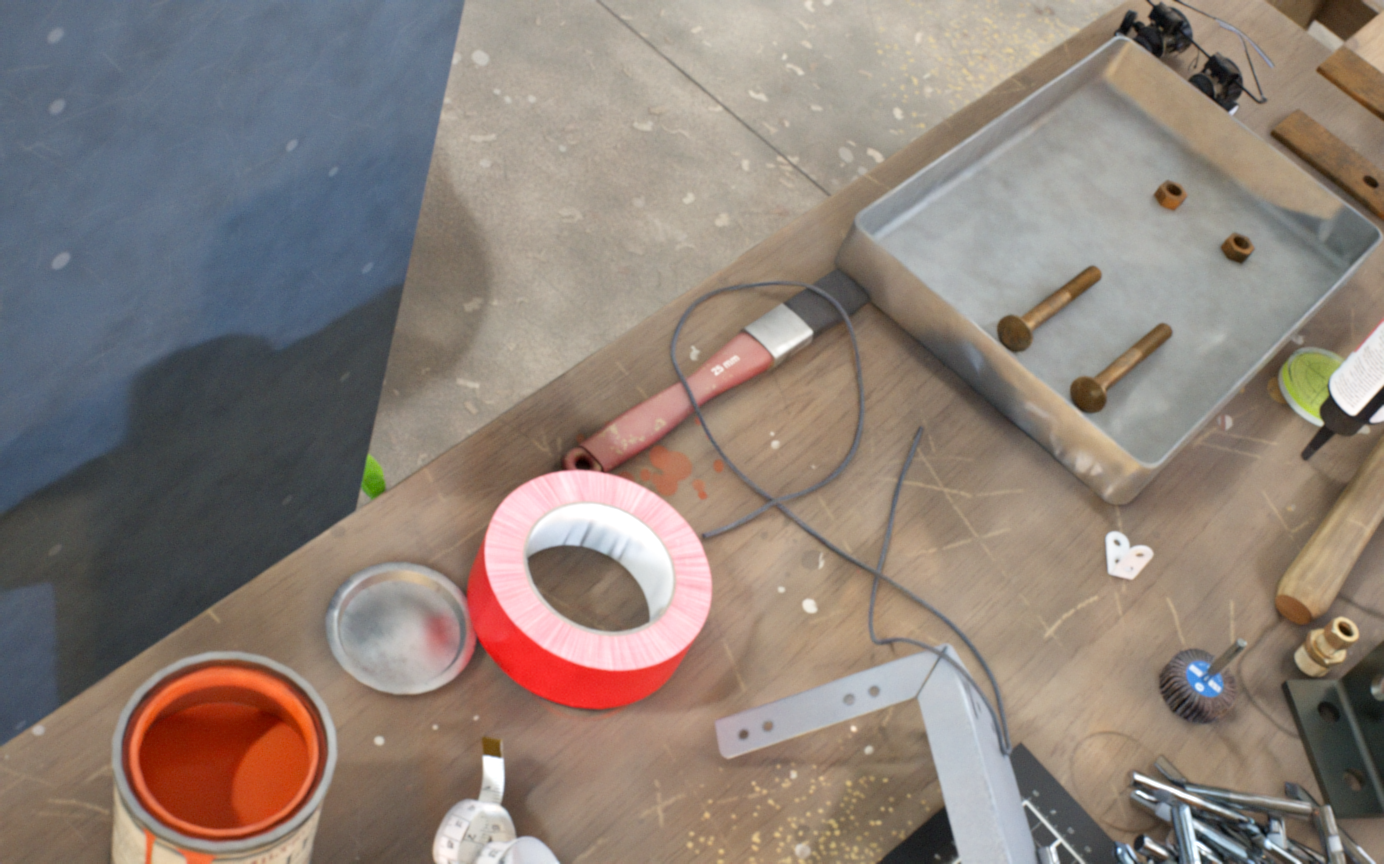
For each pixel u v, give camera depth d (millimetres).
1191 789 925
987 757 833
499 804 823
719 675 910
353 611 874
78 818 776
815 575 966
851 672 933
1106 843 907
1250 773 964
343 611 872
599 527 920
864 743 909
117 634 1236
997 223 1180
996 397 1071
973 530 1016
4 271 859
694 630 875
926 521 1011
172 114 874
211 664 730
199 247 975
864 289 1102
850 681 863
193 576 1265
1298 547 1078
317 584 879
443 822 784
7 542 1037
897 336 1095
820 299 1075
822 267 1115
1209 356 1156
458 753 844
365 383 1261
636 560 924
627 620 916
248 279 1039
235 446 1174
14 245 851
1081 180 1232
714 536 964
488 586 856
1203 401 1128
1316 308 1161
